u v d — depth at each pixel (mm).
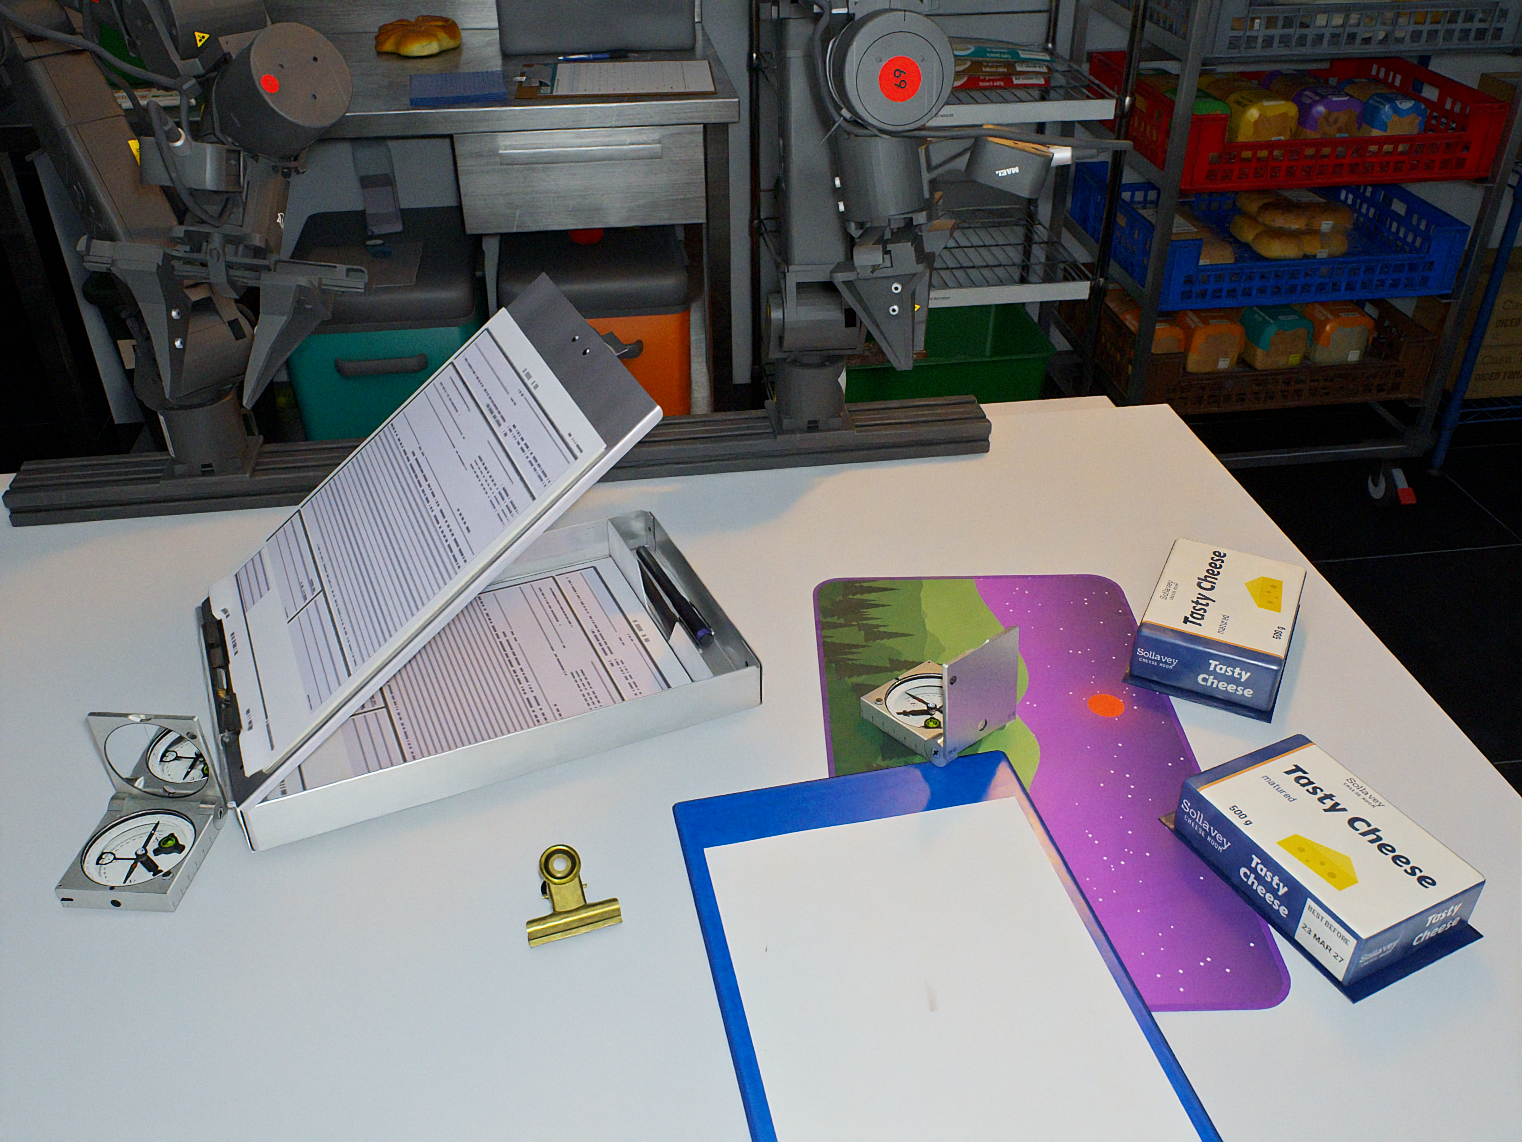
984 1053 657
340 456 1113
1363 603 2513
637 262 2395
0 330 3580
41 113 969
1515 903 744
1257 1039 669
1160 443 1197
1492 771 834
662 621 957
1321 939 697
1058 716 876
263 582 876
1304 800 753
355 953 714
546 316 862
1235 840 740
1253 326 2764
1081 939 716
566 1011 683
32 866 767
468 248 2462
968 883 749
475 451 812
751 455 1150
